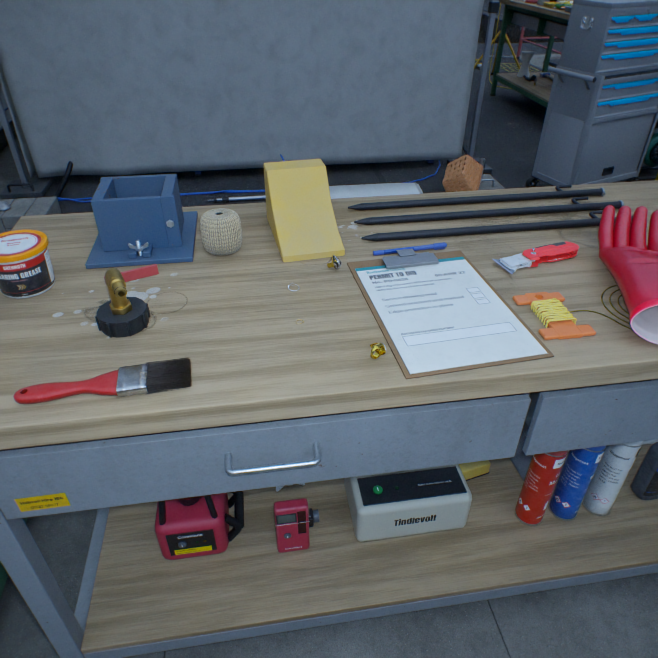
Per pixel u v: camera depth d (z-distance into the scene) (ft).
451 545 4.176
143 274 2.814
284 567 4.023
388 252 3.396
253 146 11.945
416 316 2.837
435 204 4.000
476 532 4.268
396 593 3.869
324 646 4.252
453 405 2.716
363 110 11.865
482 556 4.103
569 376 2.553
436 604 3.945
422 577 3.967
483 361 2.541
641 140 11.326
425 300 2.961
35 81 10.623
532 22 16.257
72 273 3.203
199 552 3.989
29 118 10.987
